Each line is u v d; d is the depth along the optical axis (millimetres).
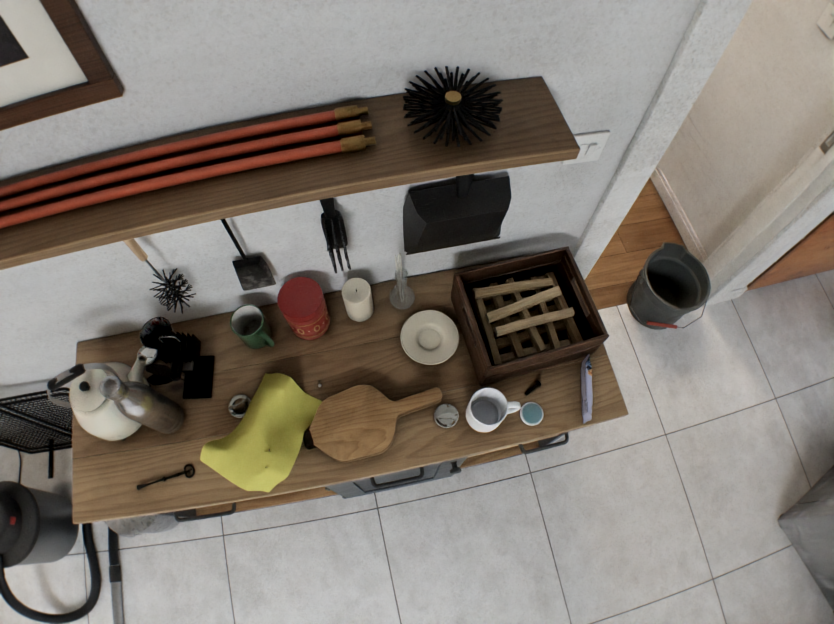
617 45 751
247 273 1080
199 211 669
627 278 2227
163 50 602
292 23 616
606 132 941
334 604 1663
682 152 2195
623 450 1894
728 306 2163
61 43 539
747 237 1757
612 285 2212
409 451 1132
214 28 594
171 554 1726
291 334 1257
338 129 707
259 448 1047
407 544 1757
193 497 1082
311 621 1636
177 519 1143
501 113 746
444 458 1125
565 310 1183
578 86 824
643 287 1976
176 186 690
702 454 1876
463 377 1208
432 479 1739
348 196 977
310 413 1168
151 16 554
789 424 1916
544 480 1852
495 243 1269
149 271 1048
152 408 994
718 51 767
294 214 991
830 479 1698
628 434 1921
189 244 997
